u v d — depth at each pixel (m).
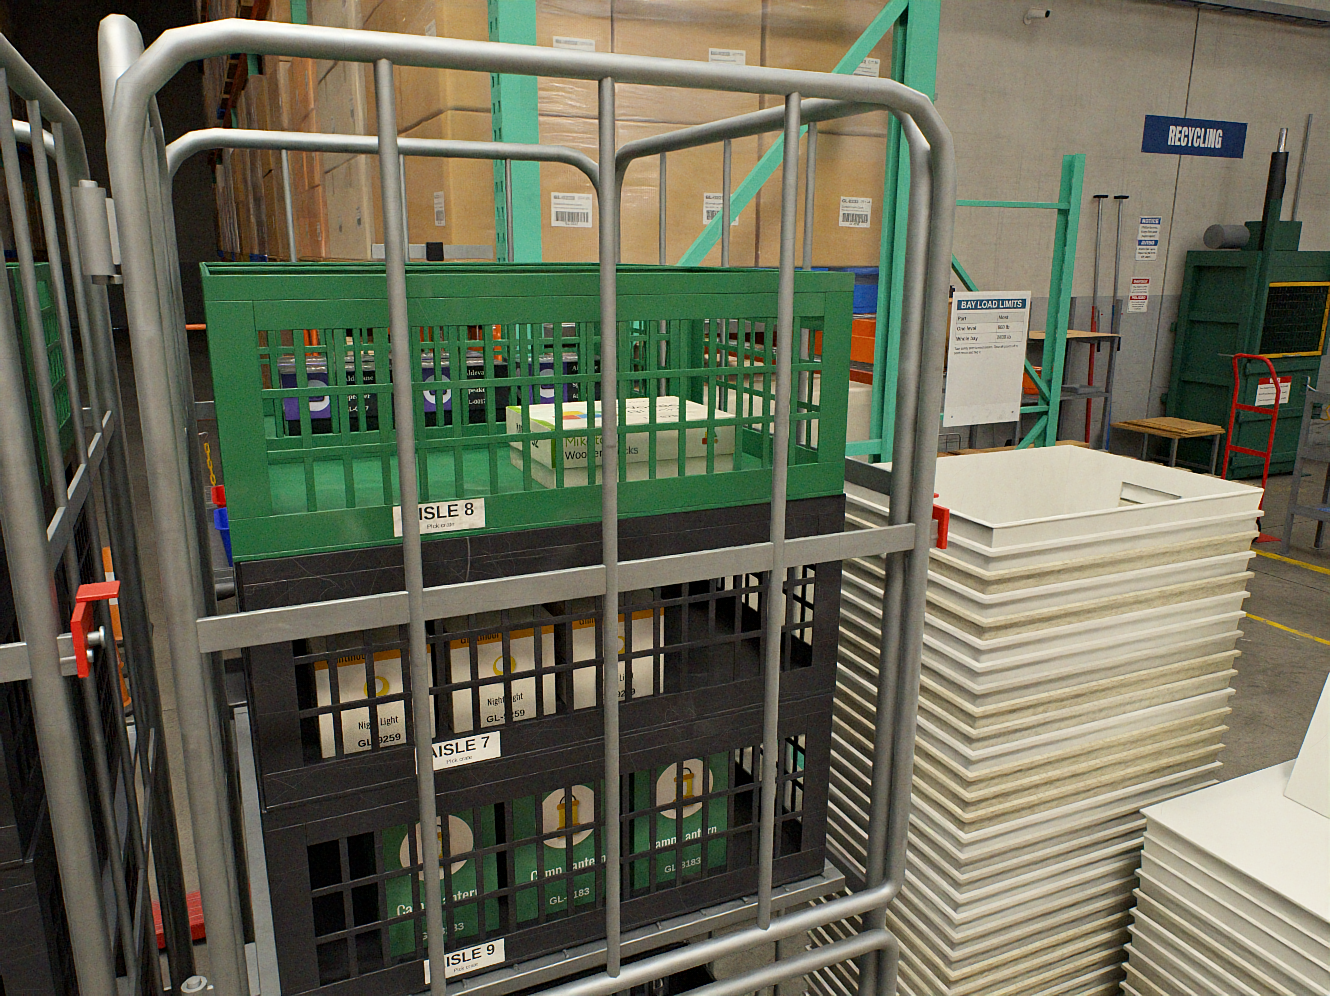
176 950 1.520
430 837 0.801
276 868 0.829
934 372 0.904
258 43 0.622
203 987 0.750
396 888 0.935
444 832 0.887
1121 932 1.399
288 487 0.979
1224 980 1.193
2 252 0.617
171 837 1.476
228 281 0.714
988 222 7.369
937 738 1.261
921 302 0.906
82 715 1.064
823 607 1.009
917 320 0.911
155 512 0.661
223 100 11.827
